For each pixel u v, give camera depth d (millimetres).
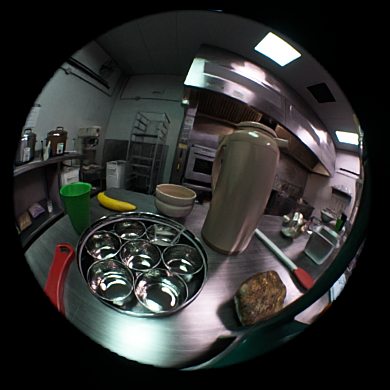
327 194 1961
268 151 184
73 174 926
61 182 752
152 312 89
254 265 216
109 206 292
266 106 1159
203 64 935
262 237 323
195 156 1777
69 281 57
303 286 105
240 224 224
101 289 87
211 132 2402
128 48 642
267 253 261
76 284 63
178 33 480
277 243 312
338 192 1440
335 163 1554
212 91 1117
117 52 639
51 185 734
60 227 137
